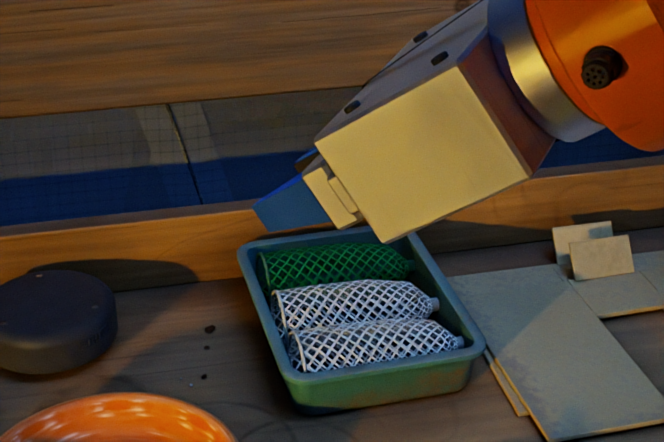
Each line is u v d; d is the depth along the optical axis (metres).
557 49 0.352
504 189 0.378
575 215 0.972
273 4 0.879
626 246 0.920
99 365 0.827
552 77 0.371
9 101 0.869
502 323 0.859
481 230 0.958
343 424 0.772
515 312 0.872
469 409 0.785
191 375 0.817
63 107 0.880
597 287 0.901
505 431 0.766
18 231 0.871
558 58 0.353
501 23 0.379
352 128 0.390
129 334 0.860
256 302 0.825
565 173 0.954
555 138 0.393
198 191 1.041
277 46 0.896
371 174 0.395
